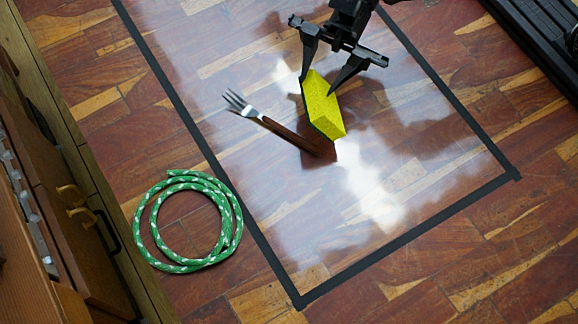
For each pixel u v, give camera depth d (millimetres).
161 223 838
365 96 935
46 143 1402
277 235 836
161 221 840
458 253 832
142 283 1542
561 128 921
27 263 818
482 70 961
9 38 1847
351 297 802
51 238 1056
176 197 855
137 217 831
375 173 880
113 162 875
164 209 847
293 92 934
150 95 925
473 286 813
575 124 924
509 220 855
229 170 875
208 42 969
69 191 1364
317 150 877
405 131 911
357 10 740
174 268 801
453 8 1013
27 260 819
